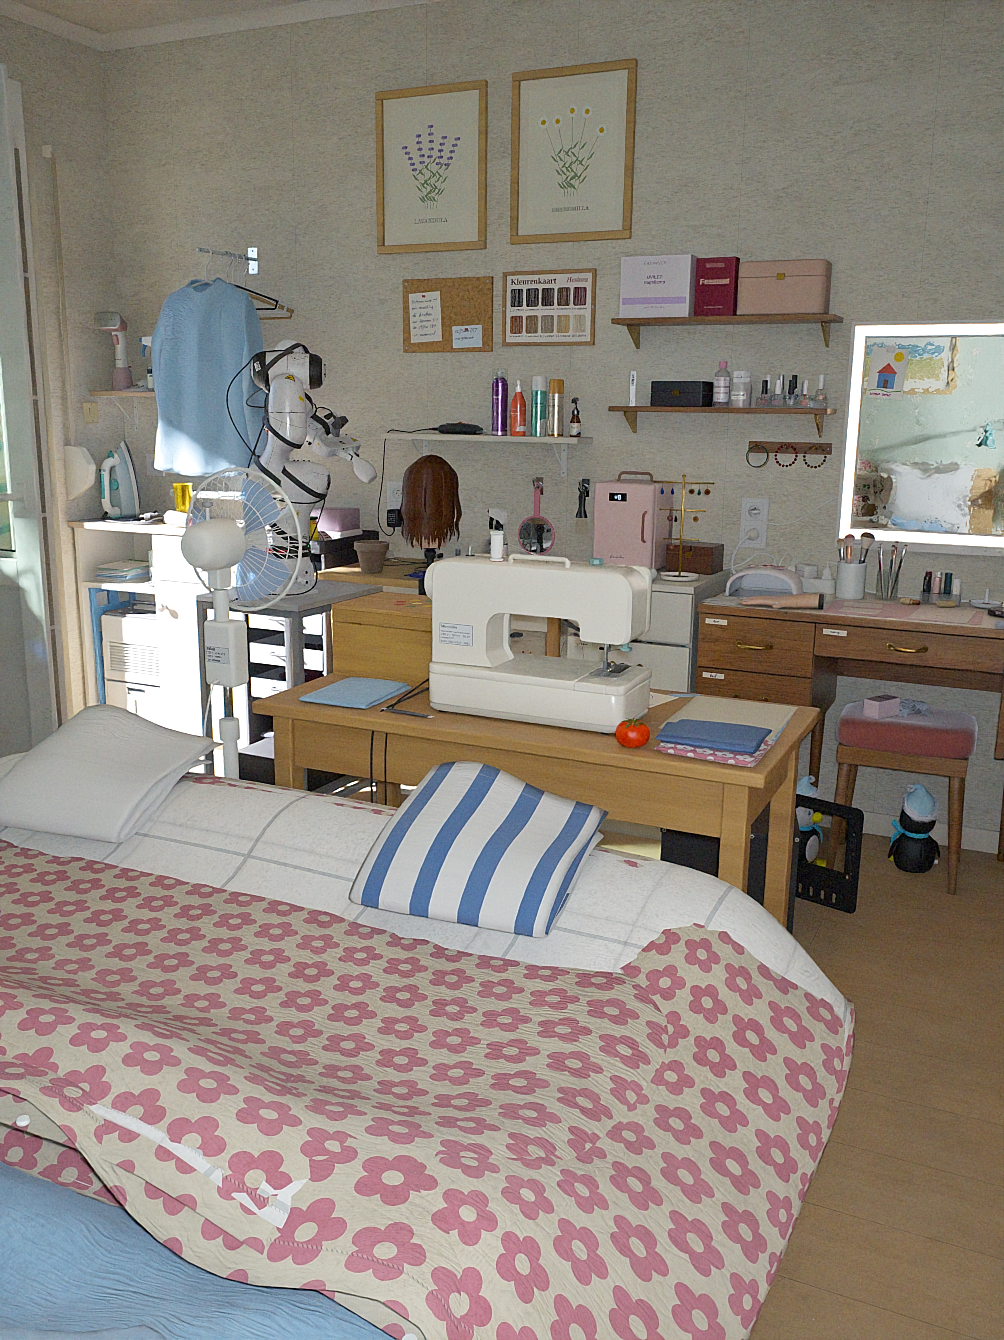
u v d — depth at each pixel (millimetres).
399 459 4155
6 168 2943
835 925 3036
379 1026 1412
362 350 4131
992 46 3130
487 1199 1026
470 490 4059
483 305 3889
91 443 4511
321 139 4036
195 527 2336
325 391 4230
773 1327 1713
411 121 3870
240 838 1868
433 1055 1353
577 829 1730
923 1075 2361
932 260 3295
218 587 2401
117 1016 1230
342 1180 1030
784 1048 1472
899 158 3279
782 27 3341
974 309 3274
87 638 4558
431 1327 916
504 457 3979
